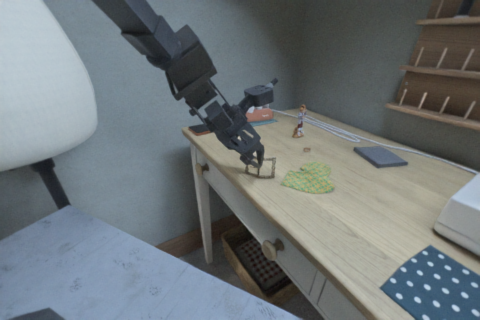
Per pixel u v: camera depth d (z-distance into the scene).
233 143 0.440
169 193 0.972
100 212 0.836
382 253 0.349
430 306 0.280
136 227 0.953
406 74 0.691
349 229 0.391
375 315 0.270
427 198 0.482
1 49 0.286
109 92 0.686
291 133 0.780
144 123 0.785
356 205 0.451
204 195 0.903
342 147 0.697
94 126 0.455
